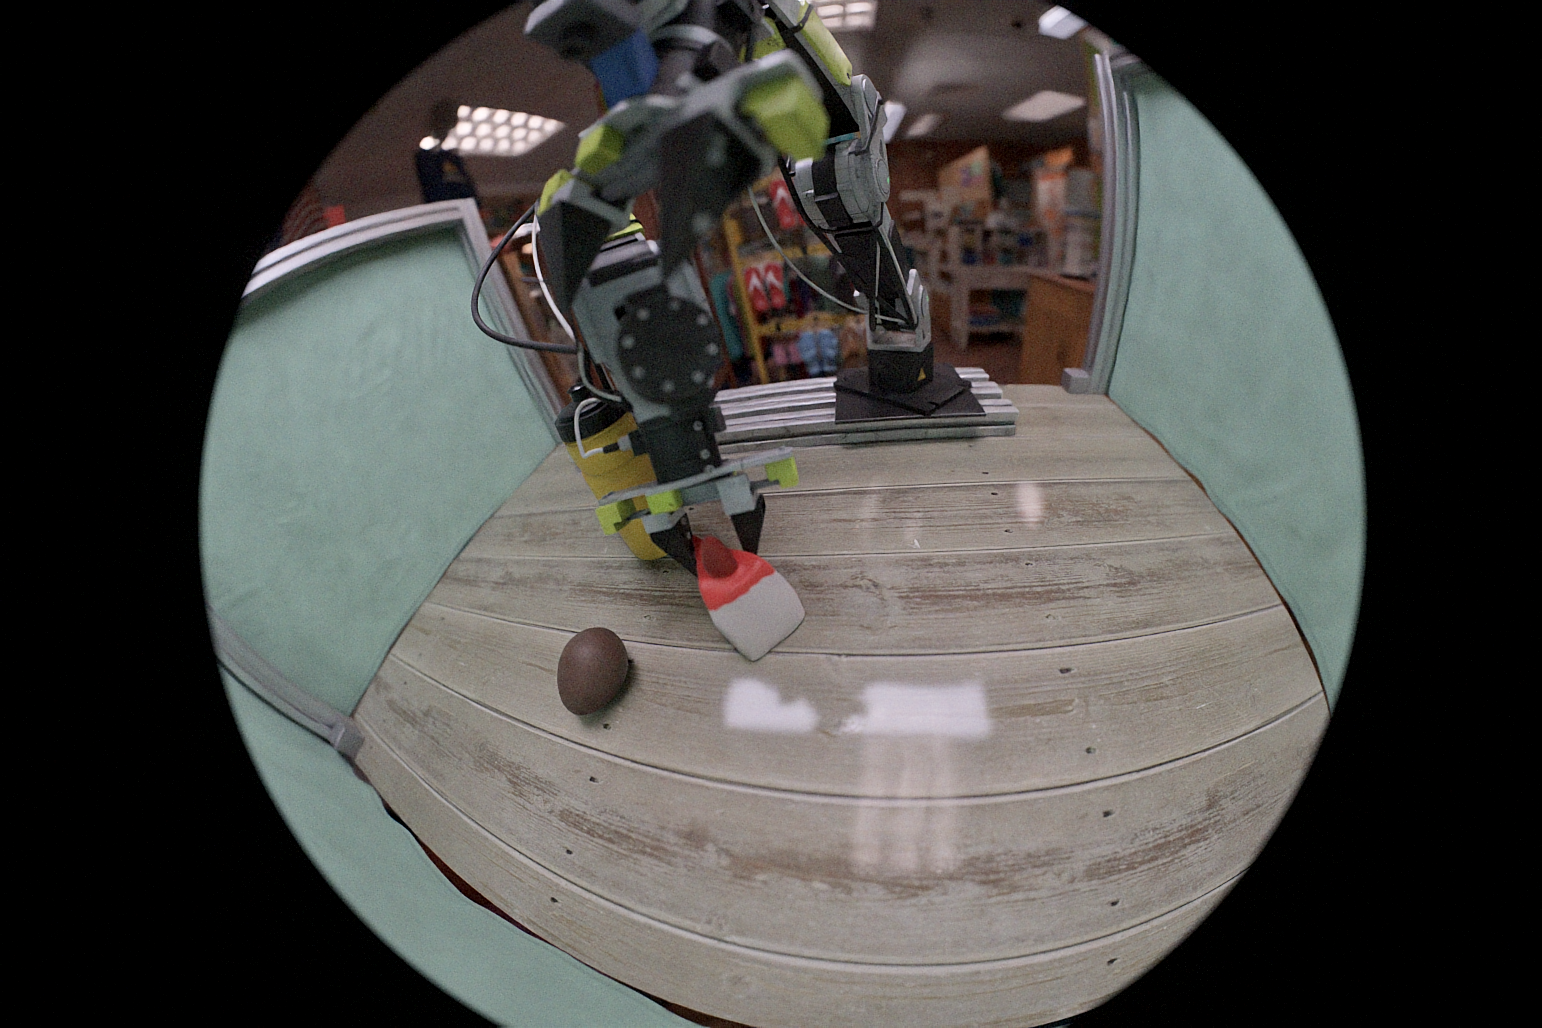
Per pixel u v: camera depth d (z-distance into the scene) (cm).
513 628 35.4
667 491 25.1
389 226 26.3
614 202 14.2
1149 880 8.9
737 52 9.7
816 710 24.3
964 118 267.7
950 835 16.0
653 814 19.9
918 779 19.2
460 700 28.4
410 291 36.2
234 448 13.1
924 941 11.5
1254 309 15.7
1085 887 10.7
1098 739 17.1
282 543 21.0
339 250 20.2
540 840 18.2
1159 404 36.1
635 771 22.4
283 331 17.2
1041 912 10.6
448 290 43.7
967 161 229.3
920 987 9.3
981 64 134.6
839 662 26.8
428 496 45.3
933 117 275.0
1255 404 19.0
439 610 40.3
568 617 35.4
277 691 15.4
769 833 18.3
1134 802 13.1
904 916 13.0
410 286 35.9
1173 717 15.6
